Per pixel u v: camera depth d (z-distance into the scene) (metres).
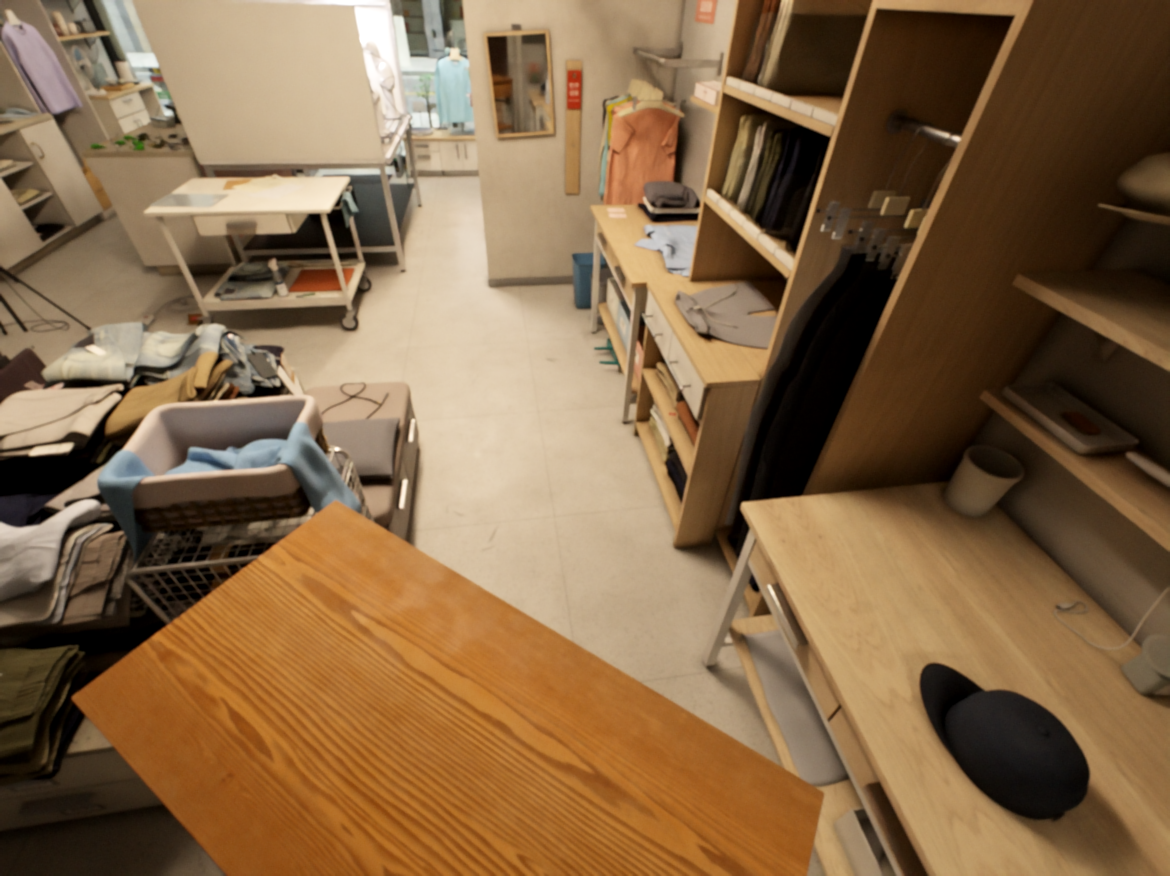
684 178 3.477
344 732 0.785
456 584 0.985
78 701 0.809
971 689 1.008
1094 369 1.154
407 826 0.700
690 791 0.740
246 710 0.805
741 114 1.899
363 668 0.859
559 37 3.258
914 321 1.159
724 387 1.731
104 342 2.030
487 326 3.737
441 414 2.955
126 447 1.271
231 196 3.216
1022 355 1.279
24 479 1.732
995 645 1.098
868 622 1.130
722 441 1.896
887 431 1.385
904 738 0.955
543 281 4.274
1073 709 1.003
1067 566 1.245
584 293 3.887
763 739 1.707
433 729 0.792
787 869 0.677
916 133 1.185
